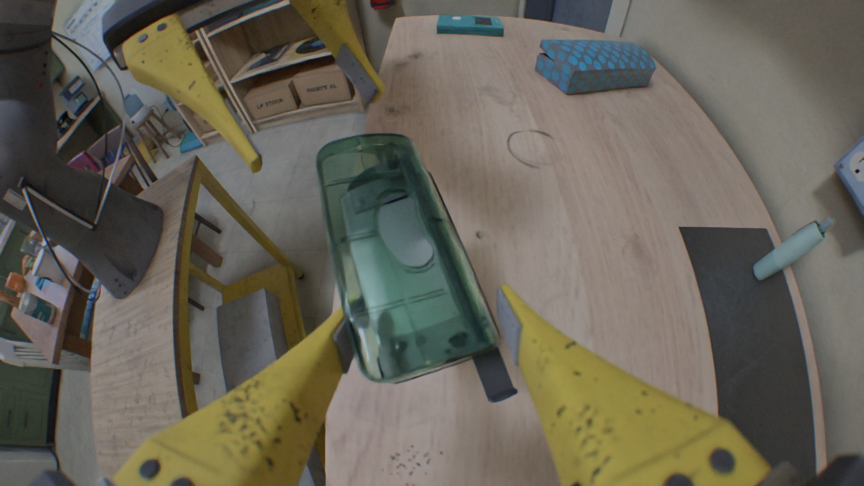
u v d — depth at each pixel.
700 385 0.144
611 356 0.170
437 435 0.158
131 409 0.255
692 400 0.140
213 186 0.607
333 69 1.388
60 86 0.854
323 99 1.566
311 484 0.579
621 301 0.189
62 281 0.367
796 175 0.155
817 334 0.114
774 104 0.165
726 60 0.231
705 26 0.243
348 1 1.151
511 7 1.299
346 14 0.097
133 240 0.352
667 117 0.301
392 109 0.308
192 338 1.041
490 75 0.338
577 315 0.188
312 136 1.605
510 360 0.178
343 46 0.097
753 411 0.113
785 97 0.140
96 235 0.272
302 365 0.057
